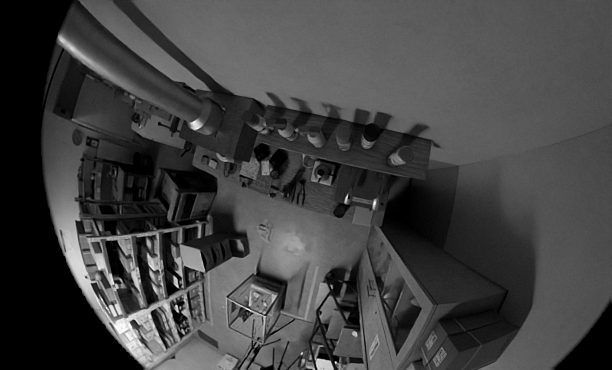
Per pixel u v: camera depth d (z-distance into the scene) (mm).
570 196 281
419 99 473
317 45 351
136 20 209
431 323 370
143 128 1063
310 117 802
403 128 731
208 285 1750
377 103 565
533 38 158
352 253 2016
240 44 375
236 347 1359
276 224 2096
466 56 268
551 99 247
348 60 384
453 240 962
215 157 1448
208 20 282
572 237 211
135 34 271
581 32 79
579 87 160
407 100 497
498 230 617
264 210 2137
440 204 1304
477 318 329
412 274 644
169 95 431
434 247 1079
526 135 450
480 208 817
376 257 1603
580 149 273
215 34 334
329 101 637
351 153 763
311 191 1392
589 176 213
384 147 770
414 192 1969
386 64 367
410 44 290
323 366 789
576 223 216
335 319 1164
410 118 614
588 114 190
